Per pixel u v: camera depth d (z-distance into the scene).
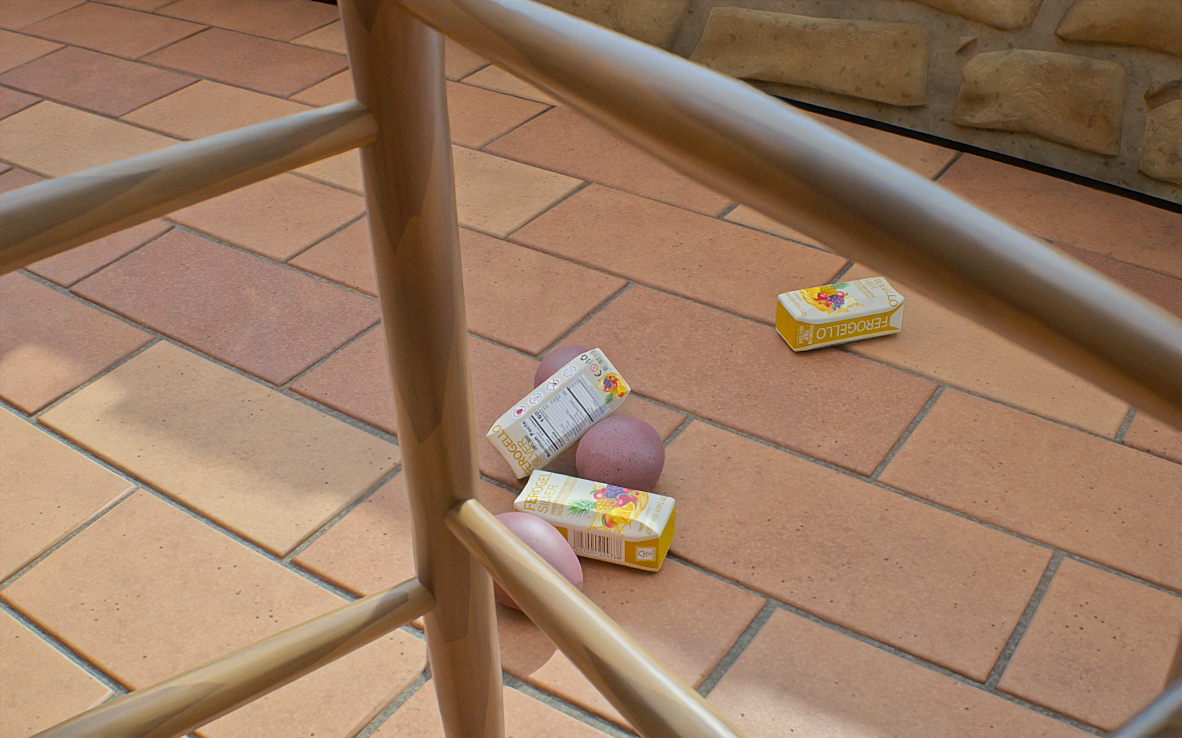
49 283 1.223
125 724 0.511
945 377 1.074
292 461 0.988
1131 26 1.270
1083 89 1.332
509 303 1.172
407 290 0.486
